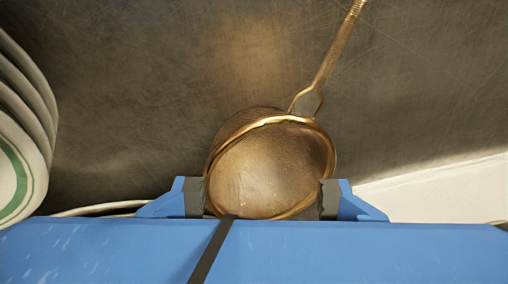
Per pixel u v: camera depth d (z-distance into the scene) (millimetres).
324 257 137
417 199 423
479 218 504
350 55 235
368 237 147
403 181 385
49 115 196
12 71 169
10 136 164
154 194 337
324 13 207
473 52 250
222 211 241
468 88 281
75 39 196
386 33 225
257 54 223
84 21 188
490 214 499
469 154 367
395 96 276
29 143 171
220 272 130
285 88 251
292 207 263
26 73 186
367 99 273
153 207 174
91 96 230
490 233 150
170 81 230
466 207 468
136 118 252
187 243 142
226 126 231
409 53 242
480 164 376
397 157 350
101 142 267
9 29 185
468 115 311
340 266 134
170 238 144
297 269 132
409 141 330
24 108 171
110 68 215
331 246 142
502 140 355
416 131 319
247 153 306
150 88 232
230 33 208
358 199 184
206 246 141
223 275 129
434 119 308
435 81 269
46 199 316
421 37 232
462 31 233
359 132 307
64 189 308
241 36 211
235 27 205
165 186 328
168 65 219
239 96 250
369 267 133
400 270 132
